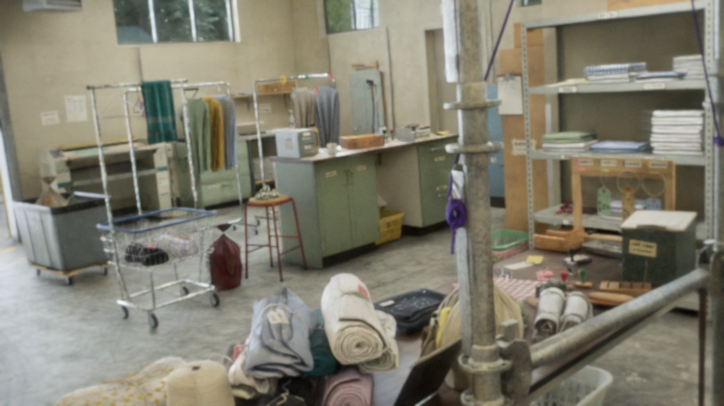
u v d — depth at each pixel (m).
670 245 2.459
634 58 4.619
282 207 6.126
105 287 5.839
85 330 4.797
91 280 6.095
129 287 5.784
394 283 5.335
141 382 1.717
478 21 1.392
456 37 1.411
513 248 5.126
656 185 4.662
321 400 1.829
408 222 6.849
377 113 8.762
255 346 1.662
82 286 5.923
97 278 6.147
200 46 9.436
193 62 9.381
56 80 8.162
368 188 6.164
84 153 8.058
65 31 8.192
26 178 8.008
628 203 2.993
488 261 1.472
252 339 1.722
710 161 3.927
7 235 8.483
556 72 5.047
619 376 3.485
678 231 2.415
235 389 1.715
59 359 4.294
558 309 2.176
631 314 1.841
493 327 1.501
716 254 2.109
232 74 9.814
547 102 5.141
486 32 8.032
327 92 8.174
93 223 6.003
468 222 1.469
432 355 1.629
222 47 9.672
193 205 9.138
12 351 4.492
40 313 5.256
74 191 6.088
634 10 4.089
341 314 1.722
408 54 8.930
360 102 9.625
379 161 6.948
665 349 3.757
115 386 1.701
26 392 3.838
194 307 5.124
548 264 2.895
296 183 5.925
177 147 9.176
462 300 1.530
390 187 6.792
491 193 7.822
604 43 4.750
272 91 10.052
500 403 1.520
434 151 6.743
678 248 2.474
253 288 5.489
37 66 8.003
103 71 8.542
